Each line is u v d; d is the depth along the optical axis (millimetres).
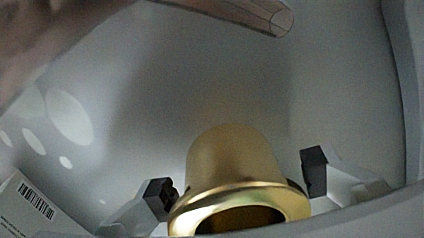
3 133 118
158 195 99
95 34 94
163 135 126
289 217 88
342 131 131
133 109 116
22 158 130
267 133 129
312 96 118
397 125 132
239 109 120
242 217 122
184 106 117
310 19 96
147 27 95
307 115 124
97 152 130
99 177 141
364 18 95
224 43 101
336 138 134
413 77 89
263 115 122
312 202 166
